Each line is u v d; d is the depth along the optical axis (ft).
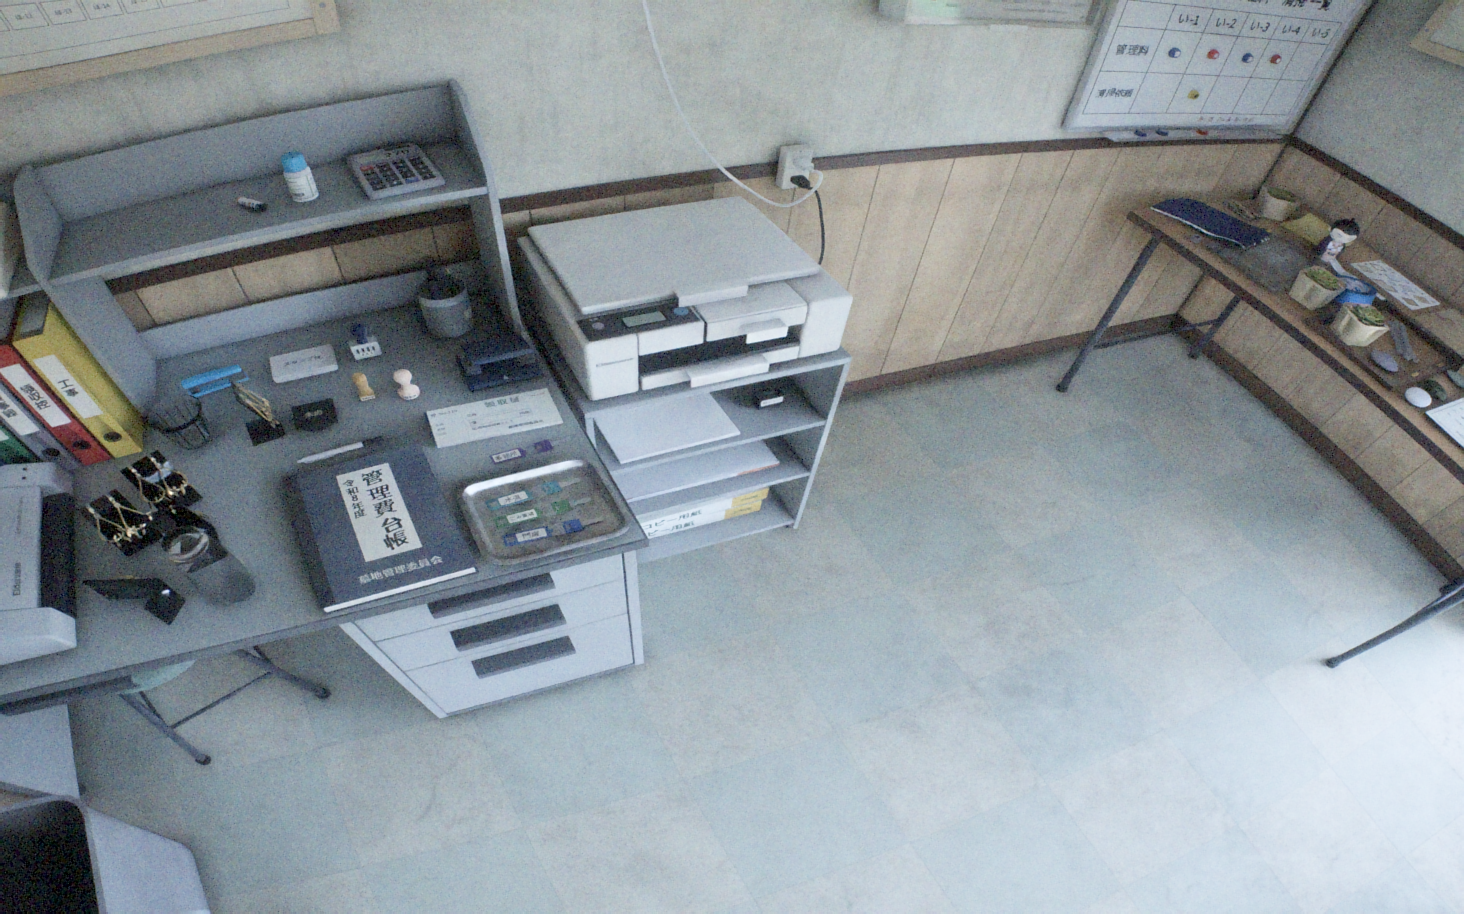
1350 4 4.719
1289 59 5.089
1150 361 7.979
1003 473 6.798
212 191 3.366
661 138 4.238
